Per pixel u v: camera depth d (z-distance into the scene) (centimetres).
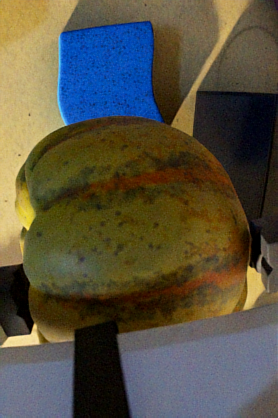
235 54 28.1
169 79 27.3
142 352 5.5
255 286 36.6
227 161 24.0
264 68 29.3
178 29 26.2
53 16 23.4
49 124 25.9
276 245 9.1
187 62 27.3
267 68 29.3
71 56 22.3
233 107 22.9
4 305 9.7
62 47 22.0
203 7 26.1
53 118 25.8
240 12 27.1
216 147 25.4
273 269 9.5
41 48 24.0
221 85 28.7
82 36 22.1
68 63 22.4
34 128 25.7
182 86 27.8
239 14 27.1
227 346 5.2
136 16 25.1
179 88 27.8
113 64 23.2
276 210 20.5
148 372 5.1
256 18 27.6
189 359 5.2
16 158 26.0
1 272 10.4
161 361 5.2
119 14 24.7
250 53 28.5
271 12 27.8
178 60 27.0
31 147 26.0
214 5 26.3
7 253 27.9
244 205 22.1
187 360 5.2
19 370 5.5
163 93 27.6
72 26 24.0
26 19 23.0
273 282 9.7
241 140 22.2
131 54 23.3
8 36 23.0
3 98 24.3
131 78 23.9
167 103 27.9
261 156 20.2
